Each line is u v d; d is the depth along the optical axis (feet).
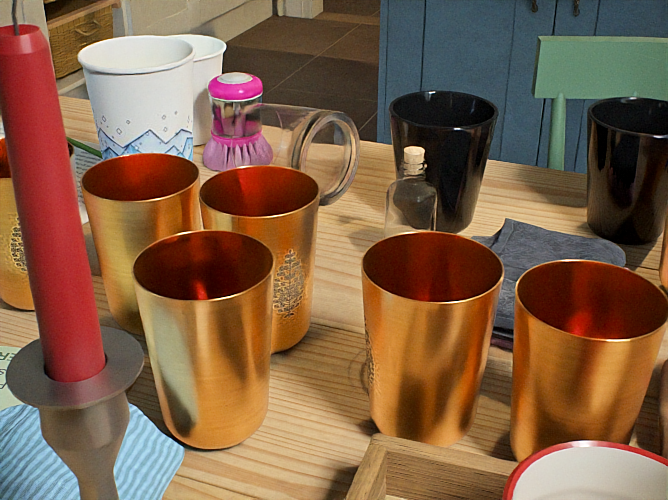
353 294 2.196
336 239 2.445
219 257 1.713
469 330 1.516
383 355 1.576
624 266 2.323
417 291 1.740
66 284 0.984
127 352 1.095
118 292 1.939
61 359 1.029
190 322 1.495
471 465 1.476
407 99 2.467
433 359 1.533
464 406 1.624
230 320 1.509
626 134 2.229
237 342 1.543
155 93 2.162
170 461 1.583
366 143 3.050
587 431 1.485
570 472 1.273
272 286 1.582
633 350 1.395
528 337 1.463
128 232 1.836
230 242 1.695
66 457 1.089
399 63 7.014
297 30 13.293
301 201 1.955
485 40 6.704
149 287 1.652
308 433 1.746
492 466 1.472
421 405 1.594
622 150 2.259
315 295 2.192
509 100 6.830
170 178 2.033
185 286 1.725
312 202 1.797
